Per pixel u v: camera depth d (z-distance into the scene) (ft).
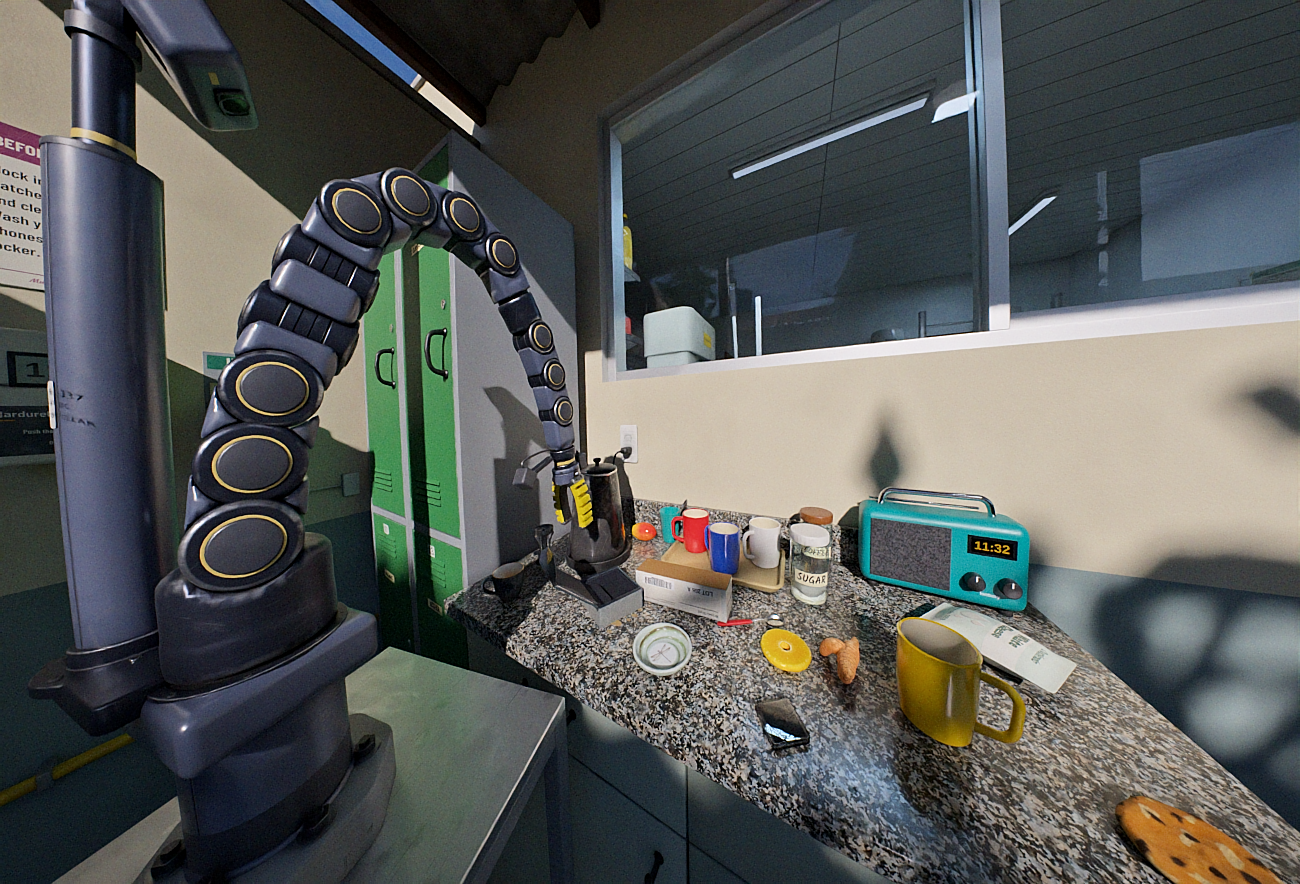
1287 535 1.301
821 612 1.732
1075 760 0.906
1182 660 1.483
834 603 1.806
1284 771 1.307
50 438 1.618
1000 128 1.870
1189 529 1.465
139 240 0.708
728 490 2.785
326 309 0.830
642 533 2.774
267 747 0.687
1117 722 1.002
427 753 1.066
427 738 1.119
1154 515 1.529
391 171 0.935
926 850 0.748
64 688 0.587
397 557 2.856
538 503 2.827
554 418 1.537
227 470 0.668
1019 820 0.784
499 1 3.297
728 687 1.281
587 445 3.644
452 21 3.410
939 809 0.828
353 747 0.930
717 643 1.537
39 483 1.734
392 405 2.764
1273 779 1.324
